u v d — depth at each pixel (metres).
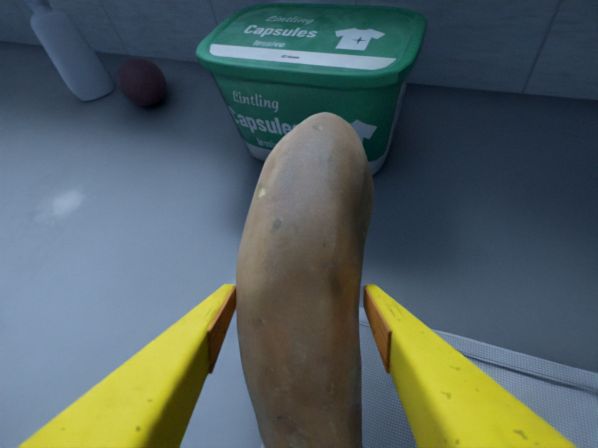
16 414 0.250
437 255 0.288
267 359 0.121
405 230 0.307
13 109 0.521
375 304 0.125
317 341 0.120
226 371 0.251
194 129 0.439
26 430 0.243
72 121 0.483
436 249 0.292
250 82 0.292
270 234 0.132
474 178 0.335
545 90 0.397
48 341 0.282
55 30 0.439
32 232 0.359
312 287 0.125
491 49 0.385
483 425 0.065
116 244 0.336
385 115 0.286
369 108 0.275
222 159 0.396
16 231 0.363
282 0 0.428
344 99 0.272
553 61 0.372
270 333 0.122
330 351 0.121
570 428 0.187
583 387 0.198
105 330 0.282
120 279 0.311
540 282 0.264
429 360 0.087
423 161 0.357
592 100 0.384
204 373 0.101
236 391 0.242
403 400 0.093
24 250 0.345
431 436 0.073
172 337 0.098
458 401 0.072
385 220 0.317
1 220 0.376
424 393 0.078
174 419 0.077
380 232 0.309
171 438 0.076
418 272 0.281
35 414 0.248
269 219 0.136
